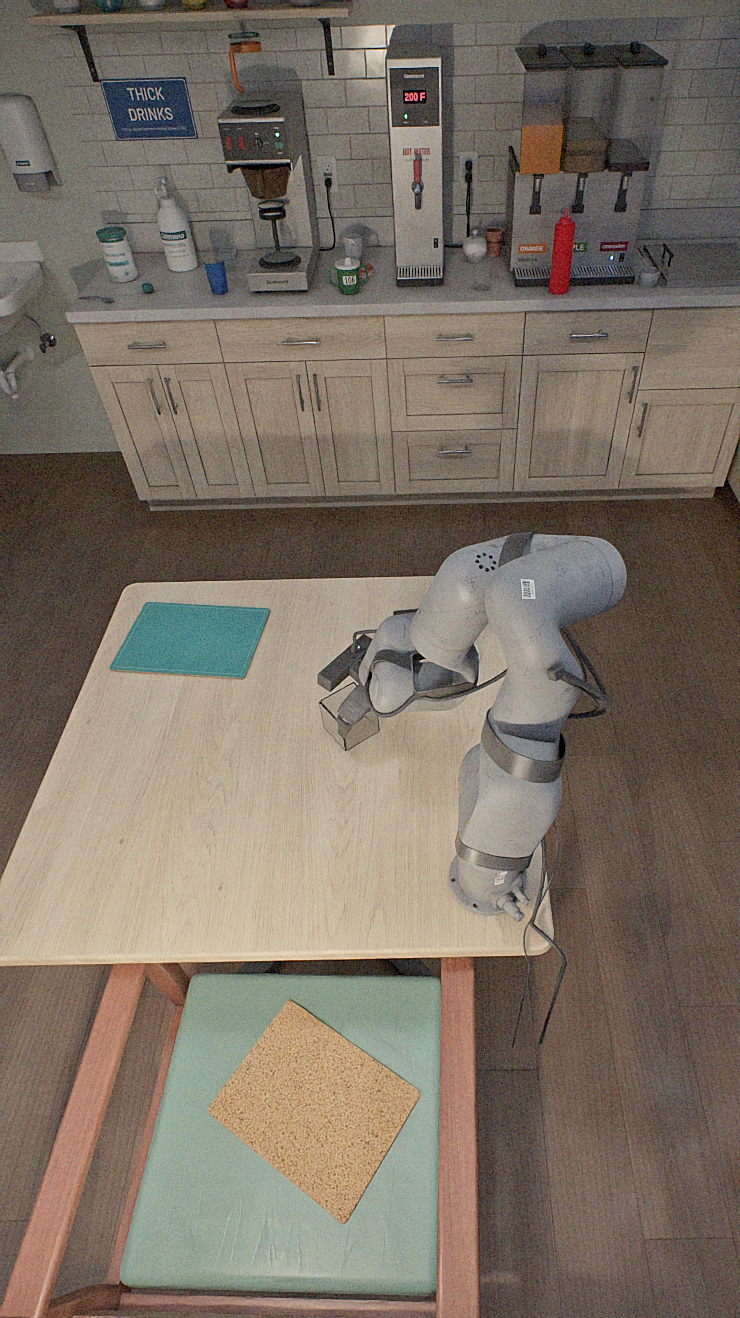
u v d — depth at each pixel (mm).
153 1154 1153
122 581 2854
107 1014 1090
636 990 1760
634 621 2640
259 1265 1056
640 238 2846
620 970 1793
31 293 2767
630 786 2158
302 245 2649
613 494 3144
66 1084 1646
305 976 1339
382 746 1338
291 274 2484
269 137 2198
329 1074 1218
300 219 2587
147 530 3081
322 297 2508
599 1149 1540
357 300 2484
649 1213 1464
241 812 1248
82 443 3494
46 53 2430
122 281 2643
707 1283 1390
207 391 2711
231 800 1265
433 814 1238
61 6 2243
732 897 1916
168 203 2566
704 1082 1622
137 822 1239
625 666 2489
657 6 2361
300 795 1269
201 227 2800
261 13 2217
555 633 707
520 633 705
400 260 2606
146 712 1406
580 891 1936
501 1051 1674
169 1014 1744
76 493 3284
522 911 1117
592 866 1985
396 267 2624
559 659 716
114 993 1112
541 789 777
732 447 2902
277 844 1205
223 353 2599
